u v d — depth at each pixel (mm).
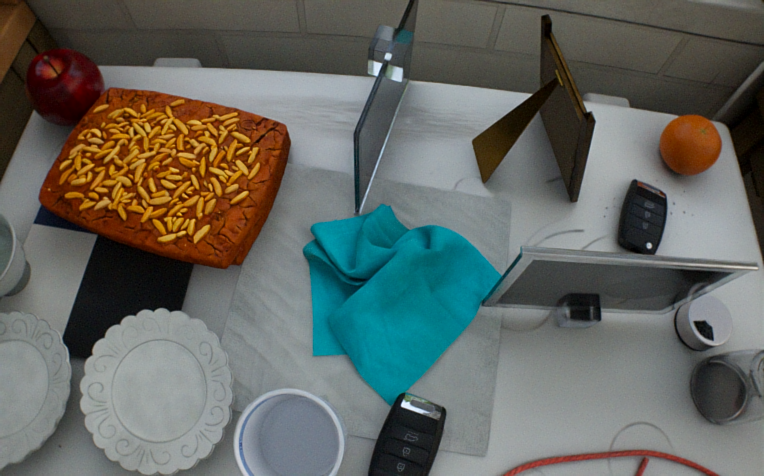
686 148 446
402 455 352
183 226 380
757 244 458
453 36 556
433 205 456
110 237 381
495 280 417
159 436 350
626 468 367
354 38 572
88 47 599
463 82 629
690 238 455
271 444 353
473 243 442
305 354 397
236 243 378
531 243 446
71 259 418
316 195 456
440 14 528
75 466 351
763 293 434
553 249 298
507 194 466
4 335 370
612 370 401
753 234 461
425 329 405
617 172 482
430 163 476
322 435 357
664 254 447
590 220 458
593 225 456
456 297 417
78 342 388
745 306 428
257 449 332
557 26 524
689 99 603
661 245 451
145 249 378
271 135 417
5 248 399
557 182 474
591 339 411
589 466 368
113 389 359
